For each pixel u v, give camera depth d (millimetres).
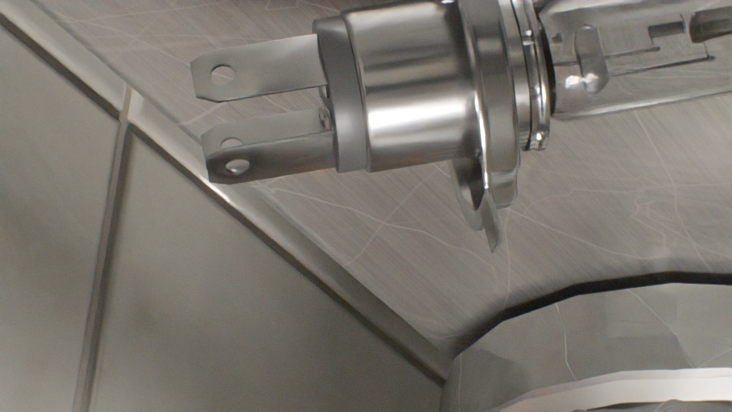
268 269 458
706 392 344
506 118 260
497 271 364
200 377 425
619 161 331
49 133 401
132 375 406
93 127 414
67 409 386
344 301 487
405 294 374
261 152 268
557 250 356
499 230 262
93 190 409
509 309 376
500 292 370
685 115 318
